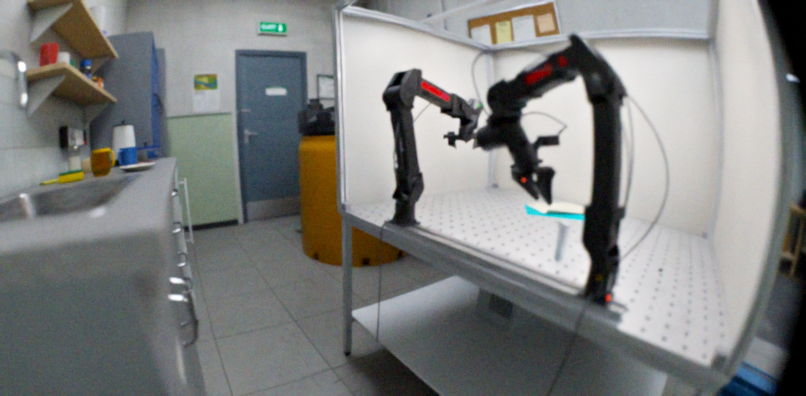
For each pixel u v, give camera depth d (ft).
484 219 3.261
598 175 1.228
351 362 4.292
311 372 4.103
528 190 2.072
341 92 3.678
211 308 5.845
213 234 10.710
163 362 1.046
